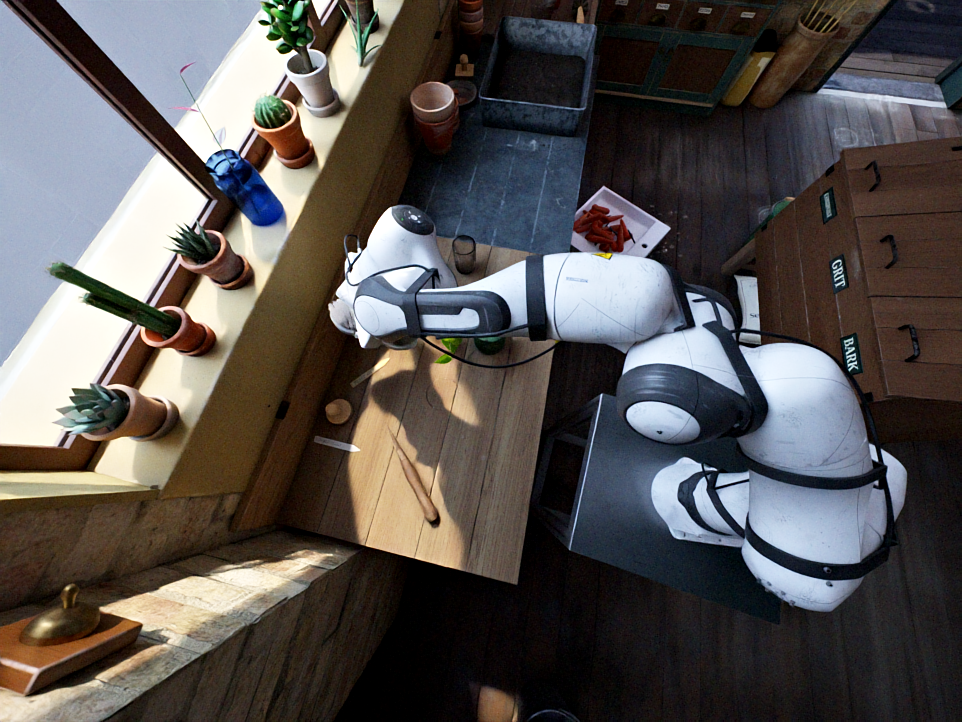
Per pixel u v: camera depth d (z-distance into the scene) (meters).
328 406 0.775
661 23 1.948
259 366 0.623
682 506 0.669
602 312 0.338
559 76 1.213
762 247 1.630
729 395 0.305
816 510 0.364
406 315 0.422
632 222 2.033
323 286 0.773
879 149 1.218
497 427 0.811
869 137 2.282
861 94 2.422
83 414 0.424
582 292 0.343
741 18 1.875
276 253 0.617
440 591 1.452
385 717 1.315
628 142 2.308
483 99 1.056
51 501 0.363
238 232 0.634
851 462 0.324
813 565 0.375
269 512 0.713
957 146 1.137
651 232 1.920
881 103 2.388
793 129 2.320
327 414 0.813
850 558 0.369
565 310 0.358
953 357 0.937
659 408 0.315
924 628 1.378
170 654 0.334
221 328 0.568
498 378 0.852
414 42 0.977
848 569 0.370
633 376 0.339
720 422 0.306
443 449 0.797
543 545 1.504
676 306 0.363
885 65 2.517
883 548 0.389
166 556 0.523
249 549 0.640
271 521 0.727
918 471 1.579
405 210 0.488
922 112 2.351
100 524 0.419
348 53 0.806
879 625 1.384
